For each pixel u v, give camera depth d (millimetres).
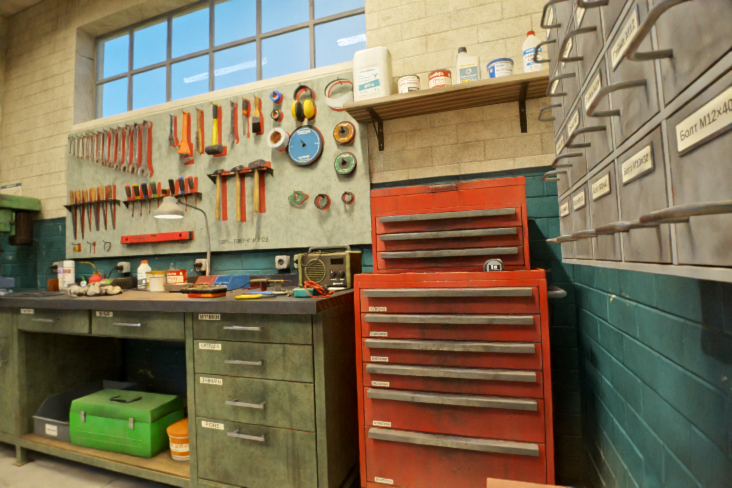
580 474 1641
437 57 1917
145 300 1565
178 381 2379
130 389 2181
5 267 3009
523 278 1282
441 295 1334
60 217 2799
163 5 2662
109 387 2292
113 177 2580
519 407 1239
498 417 1290
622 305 1050
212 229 2287
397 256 1526
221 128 2293
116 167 2525
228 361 1428
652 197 302
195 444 1519
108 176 2596
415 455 1376
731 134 195
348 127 2006
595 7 377
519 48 1791
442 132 1897
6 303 1881
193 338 1544
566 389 1676
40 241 2867
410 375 1393
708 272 226
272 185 2162
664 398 798
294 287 2030
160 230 2421
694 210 191
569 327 1680
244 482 1439
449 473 1335
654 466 855
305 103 2022
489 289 1285
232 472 1458
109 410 1759
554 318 1702
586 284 1465
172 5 2668
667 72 262
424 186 1537
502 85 1608
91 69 2948
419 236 1502
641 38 231
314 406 1356
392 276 1429
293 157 2101
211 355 1507
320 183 2065
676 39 245
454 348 1313
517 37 1796
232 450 1461
